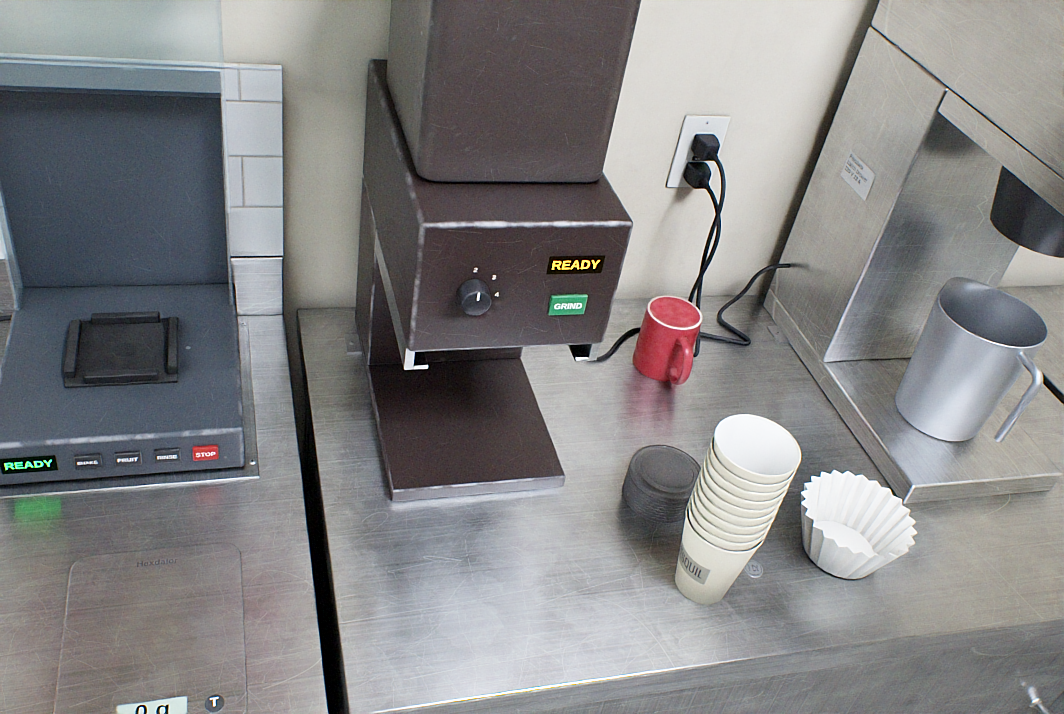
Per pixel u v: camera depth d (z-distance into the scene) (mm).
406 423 1276
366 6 1198
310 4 1180
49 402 1147
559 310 1044
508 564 1150
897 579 1223
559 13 910
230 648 995
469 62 919
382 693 1002
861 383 1460
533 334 1062
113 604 1015
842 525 1275
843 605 1178
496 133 974
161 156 1223
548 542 1184
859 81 1372
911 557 1255
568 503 1237
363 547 1138
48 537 1087
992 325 1393
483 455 1252
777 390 1475
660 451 1264
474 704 1020
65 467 1130
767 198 1542
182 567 1061
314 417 1288
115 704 934
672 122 1409
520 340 1063
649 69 1346
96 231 1267
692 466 1258
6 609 1014
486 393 1343
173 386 1196
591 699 1073
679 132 1423
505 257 987
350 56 1233
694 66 1360
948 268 1418
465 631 1072
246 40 1189
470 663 1043
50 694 952
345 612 1068
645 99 1375
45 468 1123
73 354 1191
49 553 1072
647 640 1098
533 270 1006
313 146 1298
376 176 1186
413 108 995
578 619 1106
